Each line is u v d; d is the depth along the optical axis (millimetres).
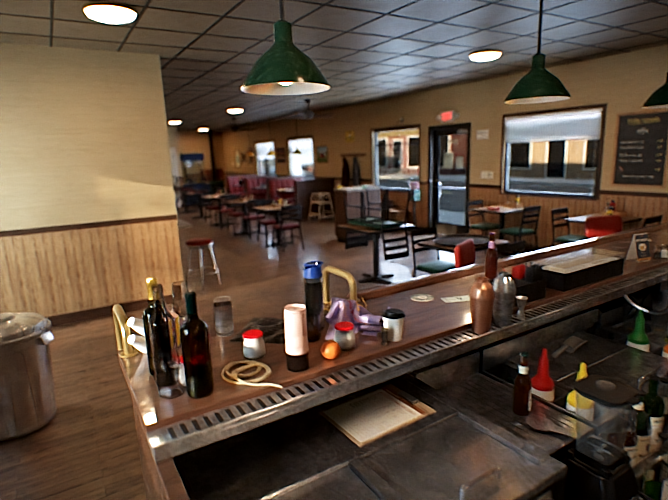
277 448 1367
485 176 8059
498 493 1157
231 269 7148
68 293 4959
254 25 4071
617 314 2525
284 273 6787
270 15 3798
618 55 5987
